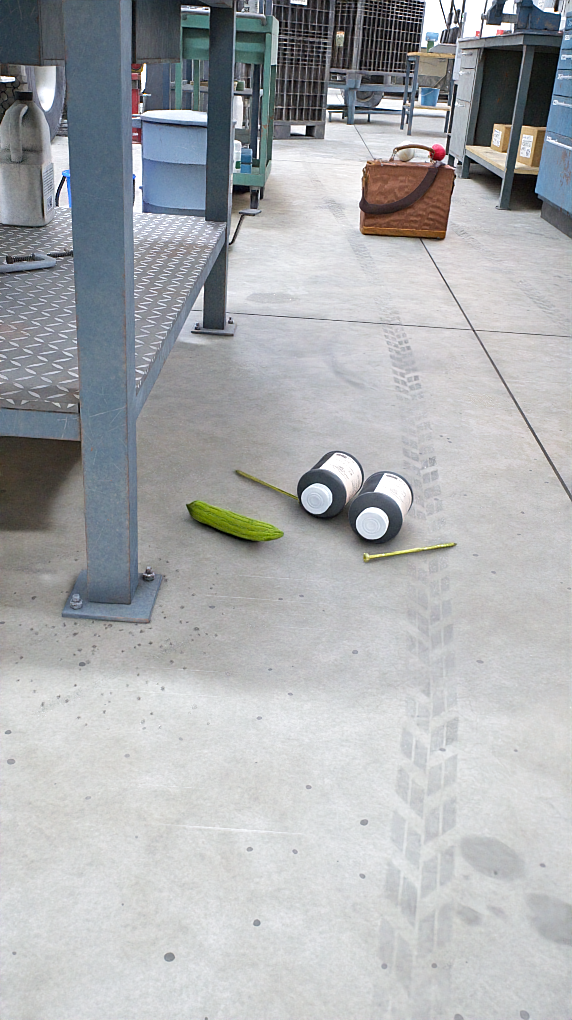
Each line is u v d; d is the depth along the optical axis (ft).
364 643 3.978
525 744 3.447
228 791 3.129
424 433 6.305
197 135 10.697
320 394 6.899
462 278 11.068
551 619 4.252
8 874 2.760
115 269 3.398
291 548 4.706
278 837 2.959
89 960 2.518
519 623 4.203
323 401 6.762
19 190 6.880
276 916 2.686
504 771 3.307
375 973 2.539
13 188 6.871
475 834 3.025
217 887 2.766
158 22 5.954
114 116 3.156
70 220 7.398
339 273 10.871
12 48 3.444
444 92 45.373
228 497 5.198
